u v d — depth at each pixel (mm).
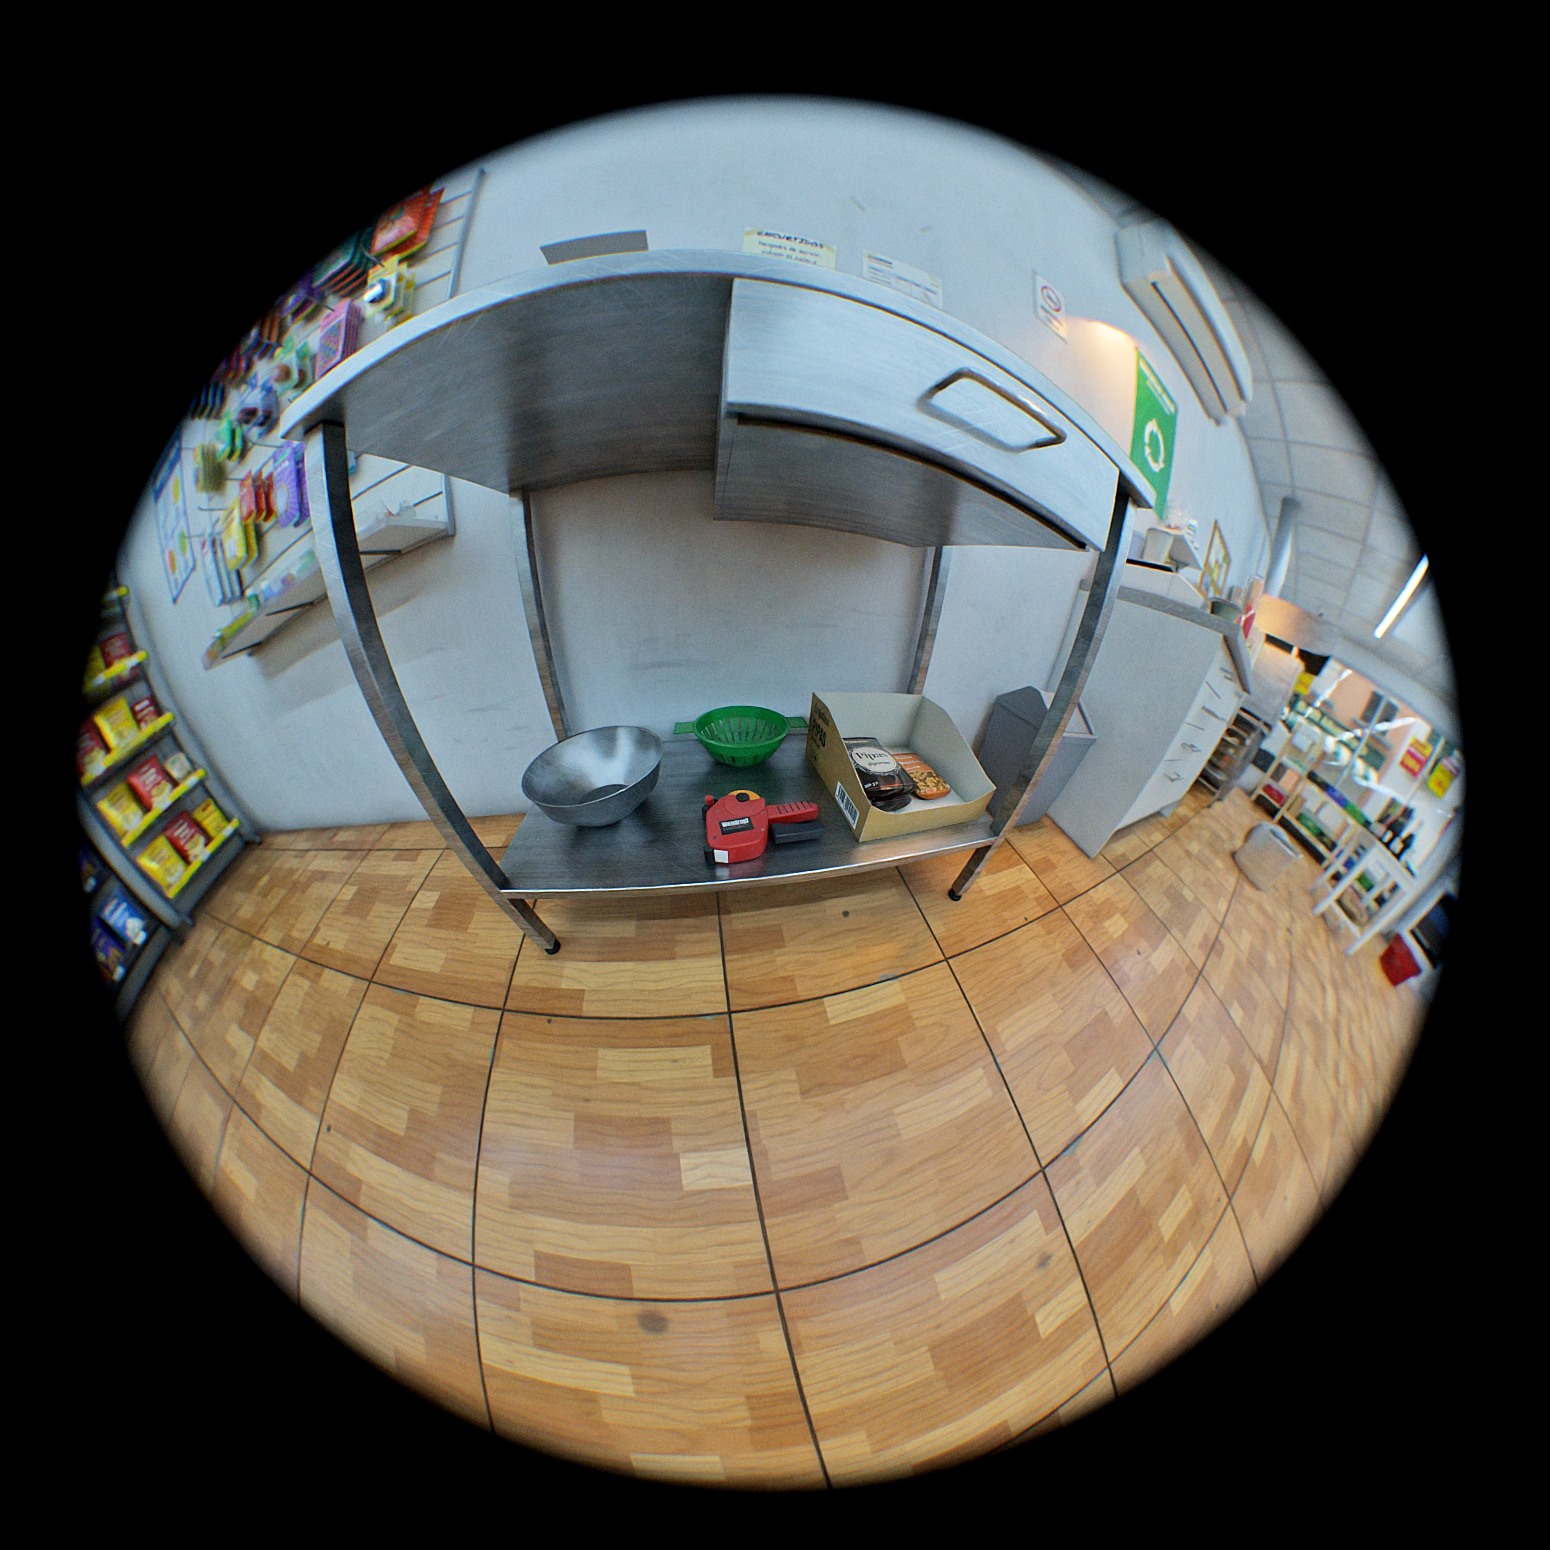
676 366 132
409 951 399
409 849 627
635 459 328
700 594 581
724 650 669
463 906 530
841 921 615
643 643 620
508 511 364
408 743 212
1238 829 847
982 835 517
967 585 634
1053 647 776
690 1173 243
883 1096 339
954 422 120
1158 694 469
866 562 584
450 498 292
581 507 410
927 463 163
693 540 507
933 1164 239
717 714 702
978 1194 184
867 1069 378
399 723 198
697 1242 161
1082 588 623
